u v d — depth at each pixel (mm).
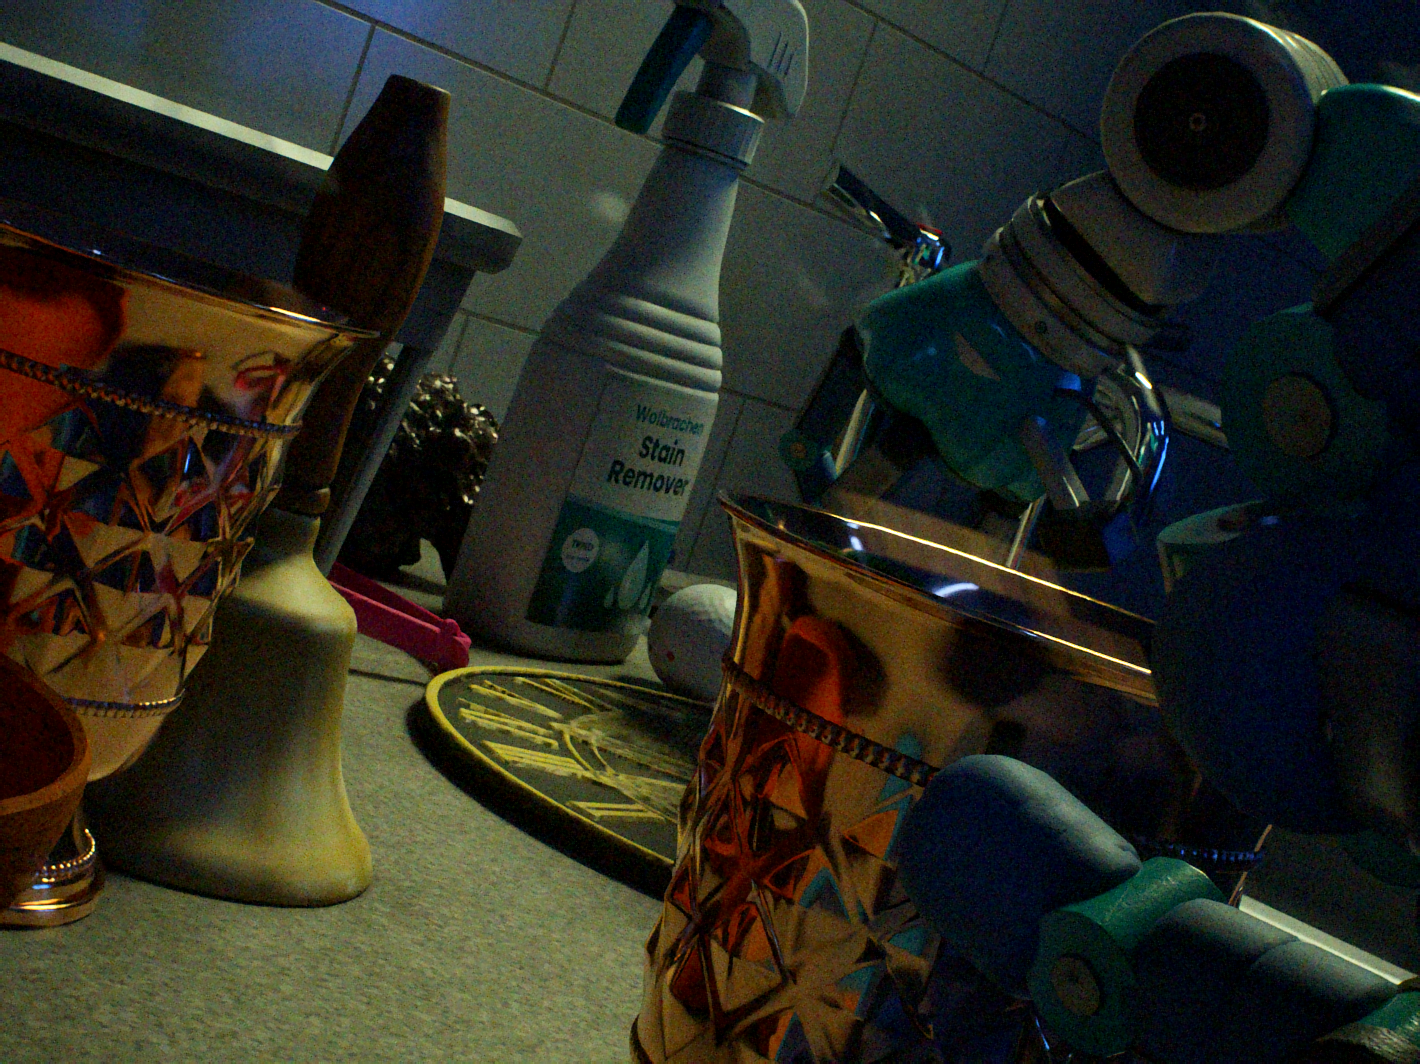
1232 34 652
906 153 1148
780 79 800
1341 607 125
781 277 1105
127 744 372
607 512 779
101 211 452
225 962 386
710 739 281
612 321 766
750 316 1097
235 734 428
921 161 1159
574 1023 417
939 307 713
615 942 478
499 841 527
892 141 1136
